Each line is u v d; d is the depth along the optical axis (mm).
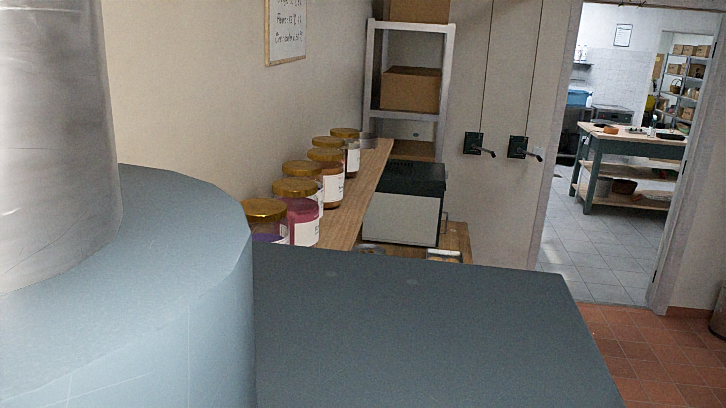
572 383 367
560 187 6440
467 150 3261
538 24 3021
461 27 3087
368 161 1614
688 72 9416
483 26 3068
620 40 7370
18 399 107
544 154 3264
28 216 146
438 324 434
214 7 781
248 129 988
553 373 378
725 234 3281
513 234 3485
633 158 8329
